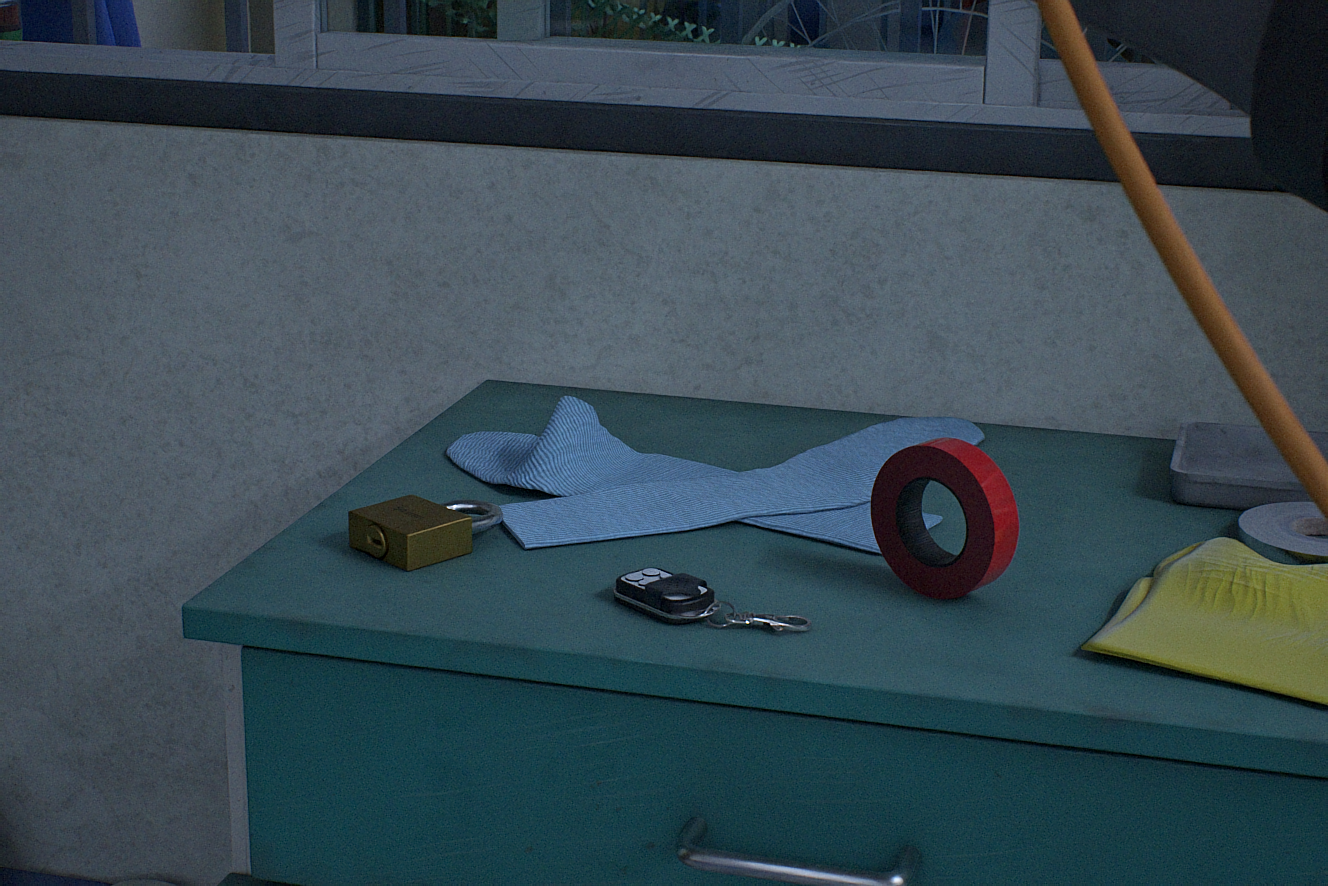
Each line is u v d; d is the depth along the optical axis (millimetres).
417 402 1512
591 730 1061
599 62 1433
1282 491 1236
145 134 1511
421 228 1476
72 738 1662
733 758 1045
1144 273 1359
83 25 1607
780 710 1026
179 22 4050
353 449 1534
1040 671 1028
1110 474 1308
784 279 1420
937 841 1029
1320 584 1095
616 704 1053
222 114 1503
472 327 1486
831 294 1415
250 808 1124
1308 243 1329
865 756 1027
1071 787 1004
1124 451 1351
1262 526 1193
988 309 1391
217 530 1580
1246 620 1069
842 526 1202
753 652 1046
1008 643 1060
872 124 1388
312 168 1485
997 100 1373
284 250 1507
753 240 1418
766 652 1046
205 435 1562
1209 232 1342
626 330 1458
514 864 1092
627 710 1053
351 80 1476
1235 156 1336
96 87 1522
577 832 1078
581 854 1081
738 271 1427
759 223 1414
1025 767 1008
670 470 1291
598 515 1217
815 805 1040
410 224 1478
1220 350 446
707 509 1221
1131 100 1379
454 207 1466
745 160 1418
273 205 1500
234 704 1136
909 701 1007
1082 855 1012
